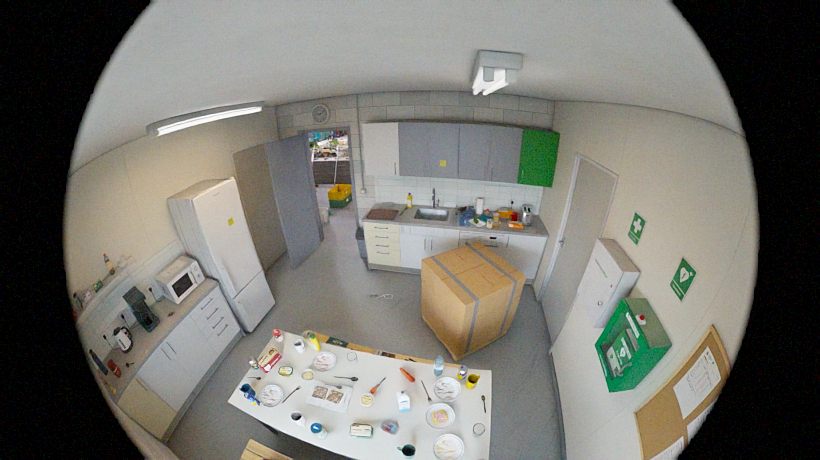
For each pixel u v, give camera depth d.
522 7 0.285
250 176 3.381
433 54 0.755
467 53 0.711
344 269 3.999
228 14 0.220
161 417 1.196
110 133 0.575
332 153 8.436
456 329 2.301
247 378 1.501
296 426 1.241
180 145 2.043
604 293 1.370
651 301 1.020
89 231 0.988
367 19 0.384
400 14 0.367
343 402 1.430
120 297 1.358
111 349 1.090
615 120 1.451
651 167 1.083
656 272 1.015
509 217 3.463
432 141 3.090
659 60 0.282
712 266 0.574
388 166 3.367
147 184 1.694
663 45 0.206
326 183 8.023
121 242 1.414
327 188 7.641
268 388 1.450
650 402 0.750
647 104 0.935
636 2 0.133
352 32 0.462
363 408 1.409
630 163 1.315
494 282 2.304
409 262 3.733
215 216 2.140
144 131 1.233
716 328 0.467
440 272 2.465
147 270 1.747
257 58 0.527
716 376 0.346
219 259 2.225
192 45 0.271
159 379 1.344
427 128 3.023
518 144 2.874
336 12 0.328
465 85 2.067
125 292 1.433
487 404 1.408
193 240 2.117
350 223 5.449
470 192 3.640
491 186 3.529
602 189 1.821
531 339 2.676
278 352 1.676
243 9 0.223
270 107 3.450
